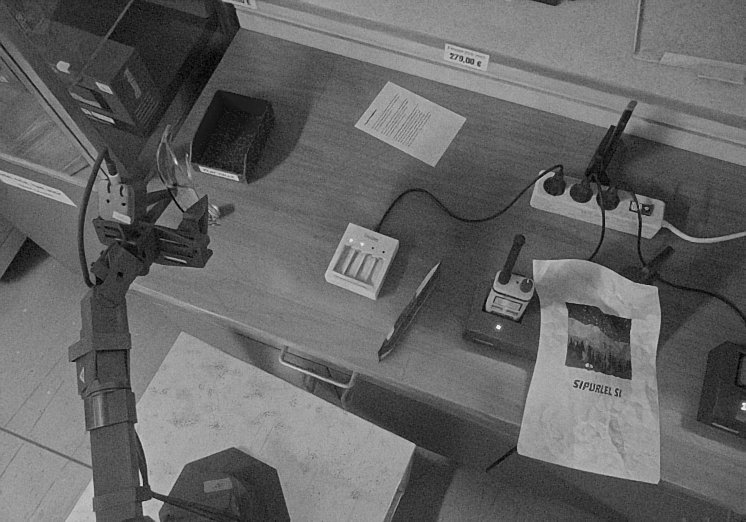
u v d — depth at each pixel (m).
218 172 1.145
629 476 0.926
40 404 1.917
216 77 1.259
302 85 1.243
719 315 1.020
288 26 1.252
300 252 1.095
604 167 1.100
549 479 1.413
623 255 1.069
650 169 1.135
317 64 1.263
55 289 2.070
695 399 0.967
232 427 1.083
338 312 1.047
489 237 1.093
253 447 1.068
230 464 1.050
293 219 1.122
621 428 0.953
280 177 1.158
